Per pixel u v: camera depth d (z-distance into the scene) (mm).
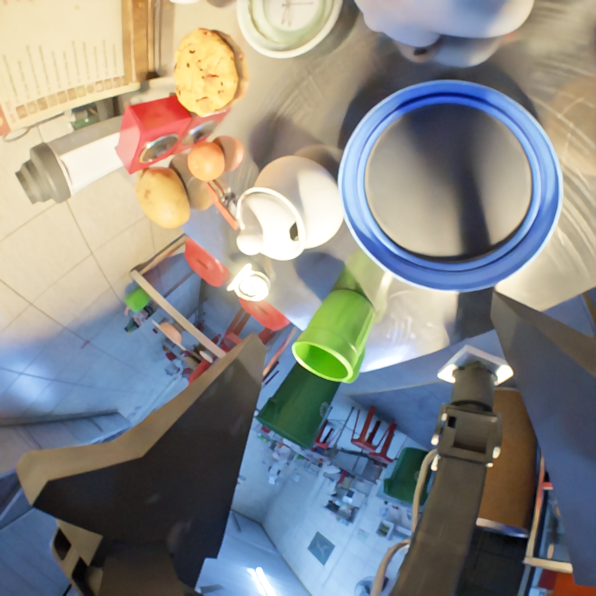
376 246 235
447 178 165
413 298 276
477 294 223
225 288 2261
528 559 497
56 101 151
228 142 253
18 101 113
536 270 168
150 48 185
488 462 161
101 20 124
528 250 147
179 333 1092
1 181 273
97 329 1051
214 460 58
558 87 78
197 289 2293
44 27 84
